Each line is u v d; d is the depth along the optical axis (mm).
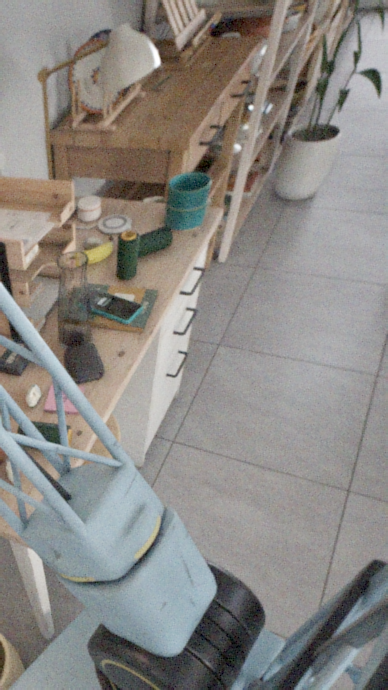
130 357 1097
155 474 1789
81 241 1392
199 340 2138
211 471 1756
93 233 1405
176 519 398
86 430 1000
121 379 1064
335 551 1520
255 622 450
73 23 1488
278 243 2424
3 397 416
